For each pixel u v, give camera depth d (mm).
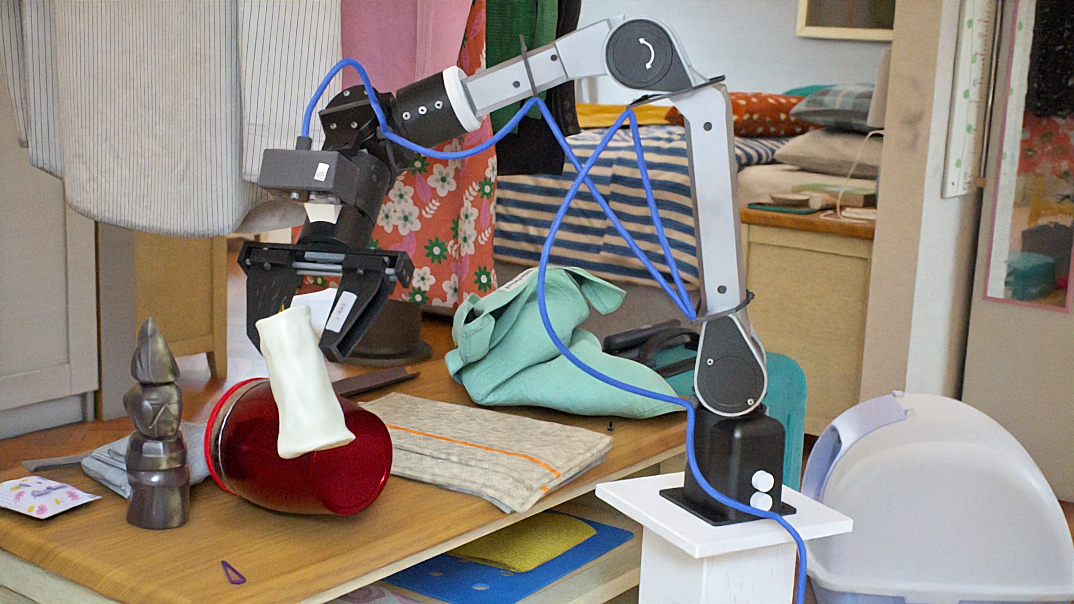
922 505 2323
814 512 1245
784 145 3864
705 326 1189
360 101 1201
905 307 2961
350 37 1897
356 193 1182
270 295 1156
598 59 1176
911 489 2323
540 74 1191
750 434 1199
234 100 1655
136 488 1212
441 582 1521
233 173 1672
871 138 3755
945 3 2832
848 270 3147
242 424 1227
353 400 1636
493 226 2038
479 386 1608
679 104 1175
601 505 1782
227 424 1241
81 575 1150
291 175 1117
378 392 1674
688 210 3880
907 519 2326
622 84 1159
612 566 1596
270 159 1125
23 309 3183
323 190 1110
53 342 3260
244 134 1616
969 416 2410
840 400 3204
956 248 3099
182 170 1715
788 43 6470
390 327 4038
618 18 1194
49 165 1930
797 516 1233
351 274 1149
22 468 1356
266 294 1157
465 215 2050
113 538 1191
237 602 1085
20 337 3188
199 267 3720
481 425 1479
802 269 3216
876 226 2975
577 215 4147
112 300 3364
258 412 1224
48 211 3195
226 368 3837
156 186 1761
